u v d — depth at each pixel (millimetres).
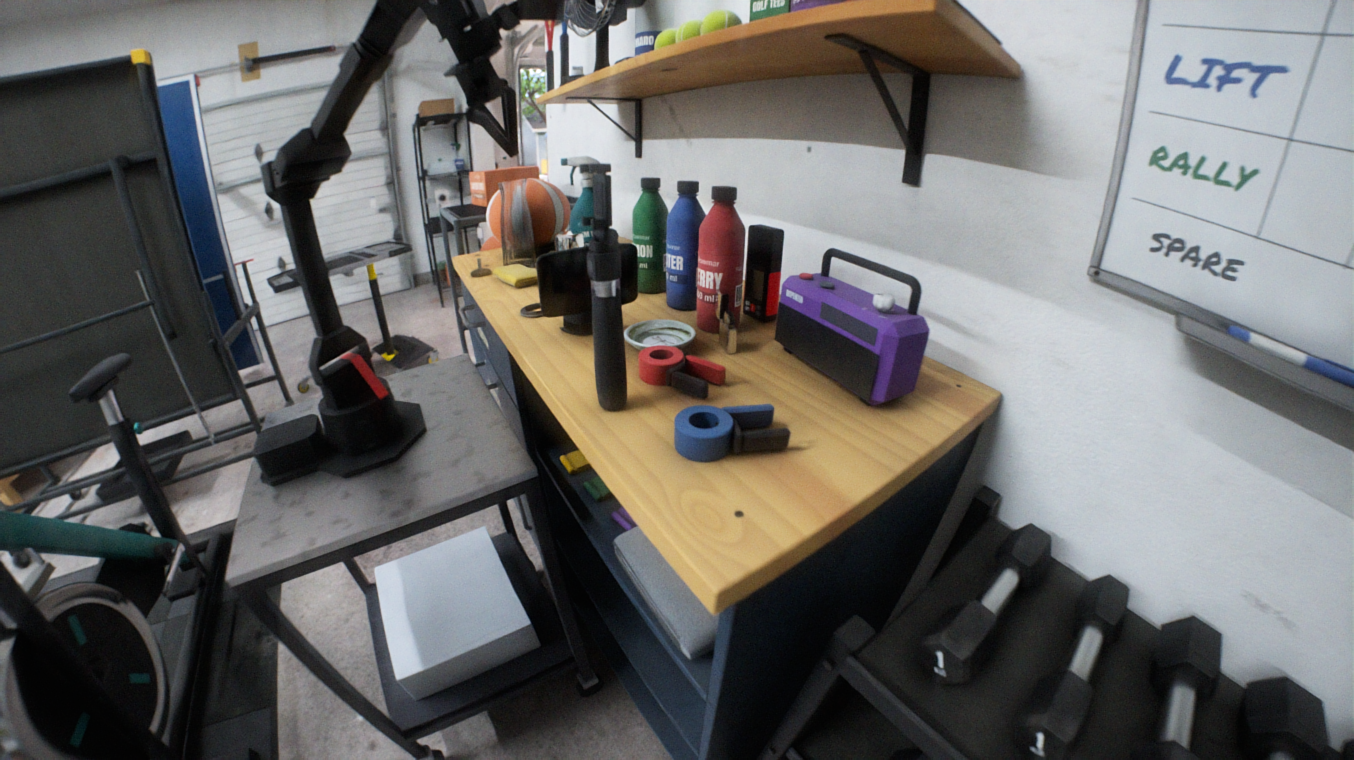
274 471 521
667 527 333
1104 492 429
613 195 1305
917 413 480
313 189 467
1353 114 130
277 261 3059
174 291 1035
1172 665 263
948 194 519
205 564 1008
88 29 1292
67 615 418
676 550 317
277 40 2250
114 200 779
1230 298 257
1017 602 418
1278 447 241
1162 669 272
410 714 691
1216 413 297
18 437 732
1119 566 416
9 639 293
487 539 1018
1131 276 344
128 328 950
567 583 1091
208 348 1194
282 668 860
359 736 767
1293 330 210
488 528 1453
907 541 575
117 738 413
